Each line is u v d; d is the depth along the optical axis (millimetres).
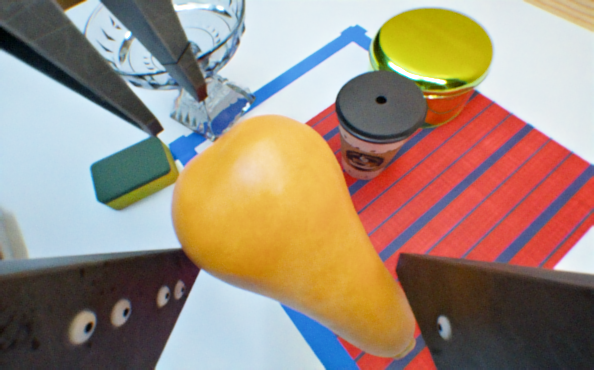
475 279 65
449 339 76
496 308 58
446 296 78
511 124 346
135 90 436
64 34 70
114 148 390
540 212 297
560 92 362
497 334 58
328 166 87
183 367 267
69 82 92
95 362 58
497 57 397
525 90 368
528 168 319
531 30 413
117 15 97
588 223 287
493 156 329
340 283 90
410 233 300
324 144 94
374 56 321
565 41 398
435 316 83
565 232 286
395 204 315
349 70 413
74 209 354
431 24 323
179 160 371
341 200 88
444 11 331
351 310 94
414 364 250
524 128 342
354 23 456
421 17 330
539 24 417
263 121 87
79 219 347
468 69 290
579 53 387
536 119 348
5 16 63
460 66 292
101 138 400
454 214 304
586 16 398
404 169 333
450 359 75
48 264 50
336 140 359
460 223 299
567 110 349
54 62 71
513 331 53
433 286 85
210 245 77
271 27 471
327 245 84
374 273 98
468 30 314
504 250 284
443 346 79
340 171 97
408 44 313
